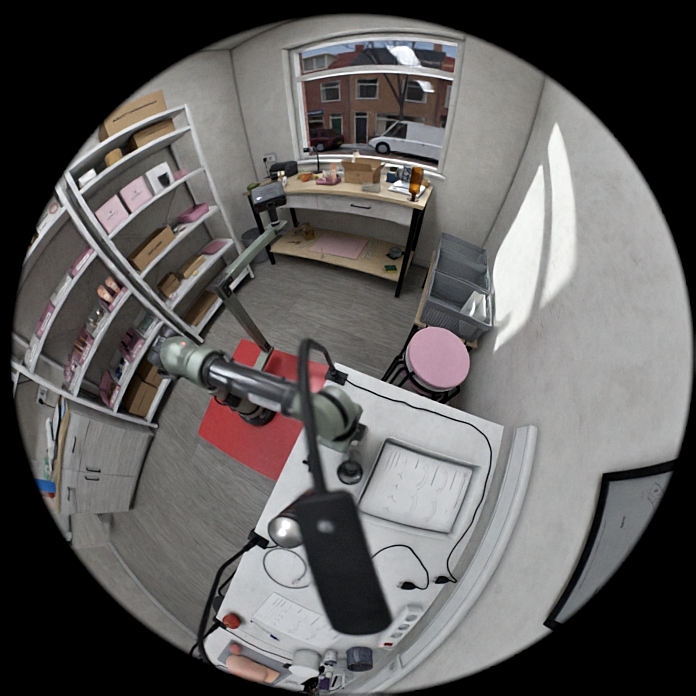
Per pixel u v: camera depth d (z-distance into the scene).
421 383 0.818
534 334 0.546
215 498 0.973
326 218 1.858
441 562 0.344
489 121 0.474
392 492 0.456
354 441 0.496
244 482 1.055
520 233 0.729
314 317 1.632
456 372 0.790
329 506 0.113
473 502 0.430
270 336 1.557
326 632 0.203
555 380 0.382
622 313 0.155
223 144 0.902
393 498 0.447
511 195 0.827
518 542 0.228
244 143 1.074
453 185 1.074
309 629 0.207
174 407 1.261
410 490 0.456
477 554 0.296
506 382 0.661
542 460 0.320
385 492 0.456
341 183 1.076
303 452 0.520
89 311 0.554
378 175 1.039
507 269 0.874
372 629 0.057
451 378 0.779
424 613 0.256
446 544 0.374
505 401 0.623
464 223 1.320
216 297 1.576
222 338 1.559
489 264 1.189
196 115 0.450
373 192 0.975
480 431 0.527
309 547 0.099
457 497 0.434
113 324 0.806
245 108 0.708
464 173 0.941
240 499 0.995
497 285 0.990
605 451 0.140
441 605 0.244
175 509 0.865
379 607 0.071
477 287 0.987
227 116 0.680
